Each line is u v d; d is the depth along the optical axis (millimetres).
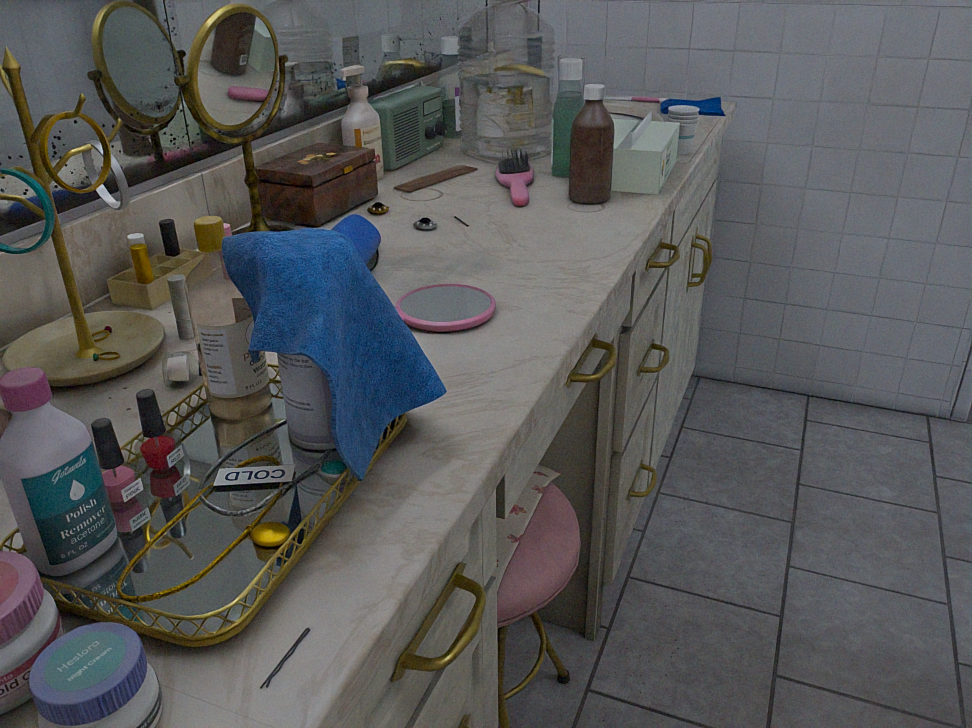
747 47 2058
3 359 824
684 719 1446
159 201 1062
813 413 2315
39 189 717
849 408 2335
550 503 1245
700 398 2396
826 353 2327
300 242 628
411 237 1179
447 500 646
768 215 2220
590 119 1240
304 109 1341
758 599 1692
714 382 2476
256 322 608
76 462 539
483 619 820
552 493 1276
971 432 2219
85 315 915
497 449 707
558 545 1174
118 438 731
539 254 1112
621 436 1408
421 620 668
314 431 677
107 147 770
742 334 2396
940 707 1457
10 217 882
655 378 1697
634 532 1881
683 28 2095
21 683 475
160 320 946
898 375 2277
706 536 1866
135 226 1031
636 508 1702
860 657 1557
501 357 854
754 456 2137
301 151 1302
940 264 2111
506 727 1248
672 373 1891
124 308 977
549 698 1486
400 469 683
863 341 2272
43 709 431
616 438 1414
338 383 591
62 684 434
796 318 2315
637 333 1369
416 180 1416
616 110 1988
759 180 2188
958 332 2167
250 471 656
